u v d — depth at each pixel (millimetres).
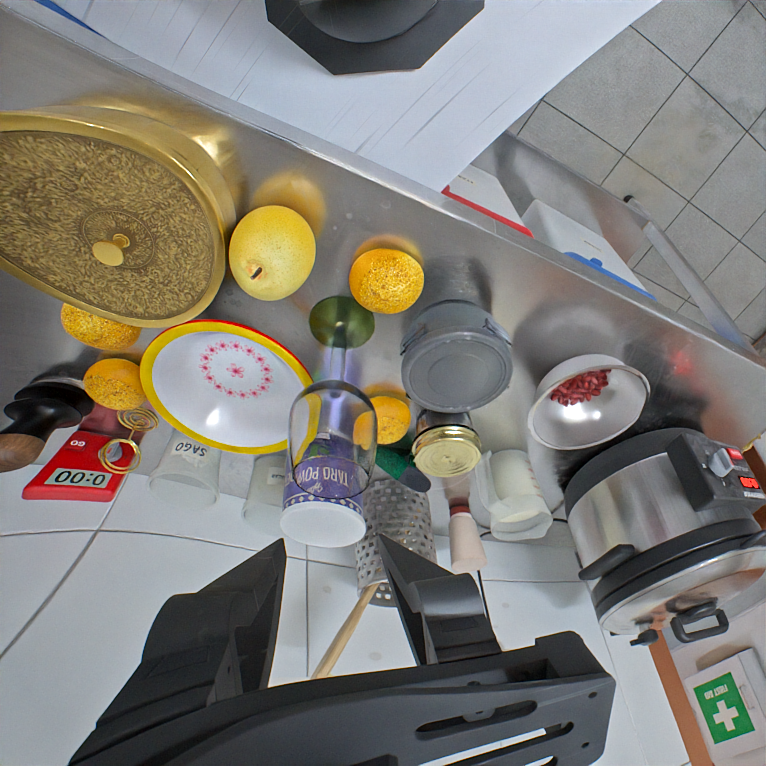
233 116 340
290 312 482
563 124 1265
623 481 734
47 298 378
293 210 413
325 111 424
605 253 1182
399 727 87
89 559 477
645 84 1243
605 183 1418
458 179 936
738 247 1726
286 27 352
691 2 1107
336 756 82
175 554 533
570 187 1208
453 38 416
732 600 1908
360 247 461
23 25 267
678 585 607
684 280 1163
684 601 630
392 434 594
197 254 361
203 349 466
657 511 682
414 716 89
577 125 1277
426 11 328
